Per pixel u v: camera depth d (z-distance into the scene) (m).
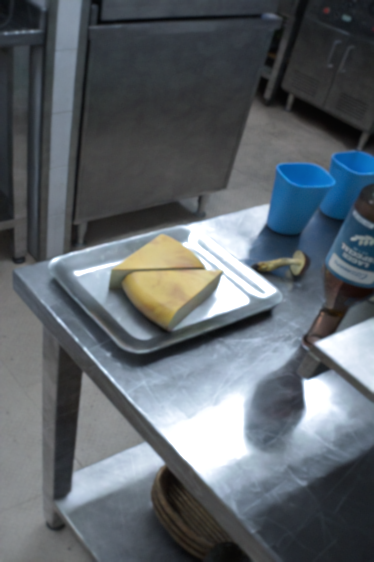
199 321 0.658
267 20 1.719
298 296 0.720
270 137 2.970
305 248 0.800
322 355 0.410
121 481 1.172
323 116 3.281
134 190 1.971
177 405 0.569
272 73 3.141
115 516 1.111
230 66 1.785
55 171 1.725
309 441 0.555
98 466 1.193
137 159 1.872
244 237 0.802
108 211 1.979
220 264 0.736
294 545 0.469
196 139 1.947
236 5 1.628
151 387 0.582
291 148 2.903
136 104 1.705
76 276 0.690
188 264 0.680
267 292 0.697
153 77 1.663
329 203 0.853
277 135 3.000
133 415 0.570
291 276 0.749
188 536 1.018
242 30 1.701
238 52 1.759
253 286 0.708
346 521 0.492
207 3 1.573
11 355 1.659
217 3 1.590
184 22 1.573
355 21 2.650
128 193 1.966
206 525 1.056
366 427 0.576
